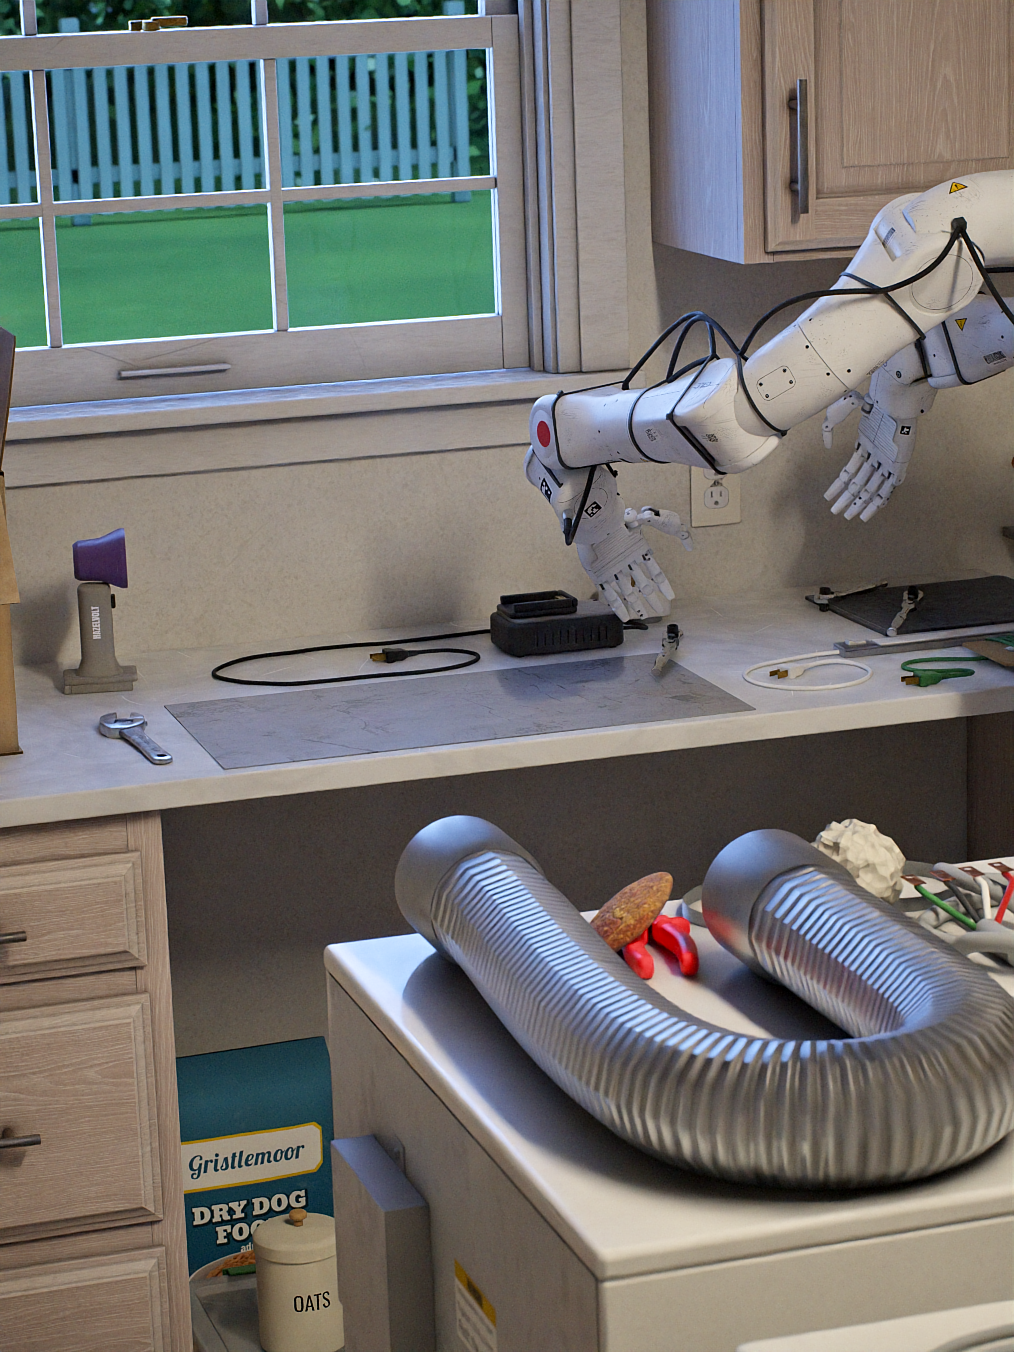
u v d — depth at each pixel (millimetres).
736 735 3703
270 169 4114
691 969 2576
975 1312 1946
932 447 4408
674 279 4245
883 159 3933
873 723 3753
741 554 4355
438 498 4209
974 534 4454
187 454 4082
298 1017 4298
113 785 3502
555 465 3663
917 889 2649
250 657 4064
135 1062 3569
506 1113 2305
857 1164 2111
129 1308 3626
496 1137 2265
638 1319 2079
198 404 4062
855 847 2659
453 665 3977
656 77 4146
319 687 3911
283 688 3912
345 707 3801
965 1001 2210
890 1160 2114
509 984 2376
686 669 3929
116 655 4122
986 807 4472
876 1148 2107
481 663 4005
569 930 2396
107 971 3559
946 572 4441
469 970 2495
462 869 2565
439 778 4289
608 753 3660
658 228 4195
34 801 3469
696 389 3417
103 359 4094
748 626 4156
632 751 3668
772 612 4232
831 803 4472
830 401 3367
